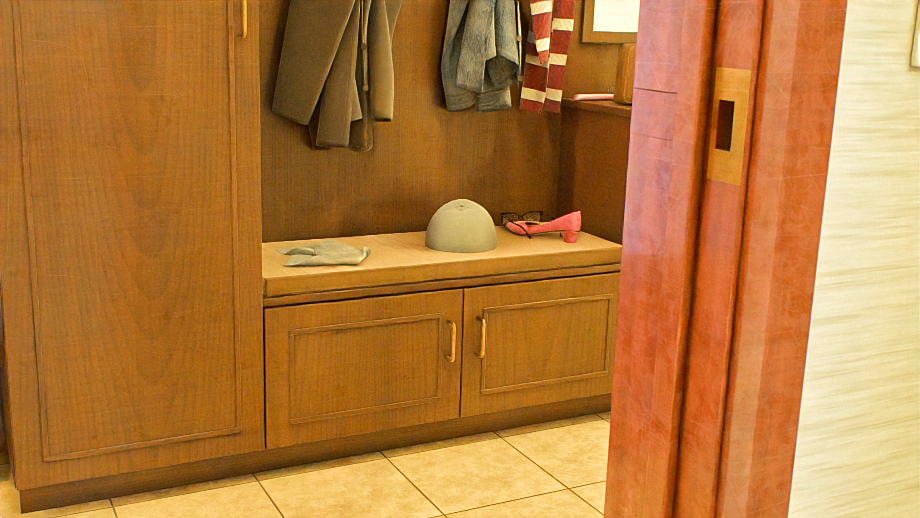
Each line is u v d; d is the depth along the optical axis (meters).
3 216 2.038
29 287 2.090
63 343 2.146
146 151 2.136
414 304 2.507
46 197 2.067
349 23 2.518
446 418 2.624
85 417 2.202
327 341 2.423
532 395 2.733
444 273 2.550
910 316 0.942
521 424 2.813
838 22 0.803
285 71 2.543
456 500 2.375
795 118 0.805
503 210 3.022
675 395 0.894
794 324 0.856
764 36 0.785
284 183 2.697
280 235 2.724
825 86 0.812
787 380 0.867
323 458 2.556
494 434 2.757
